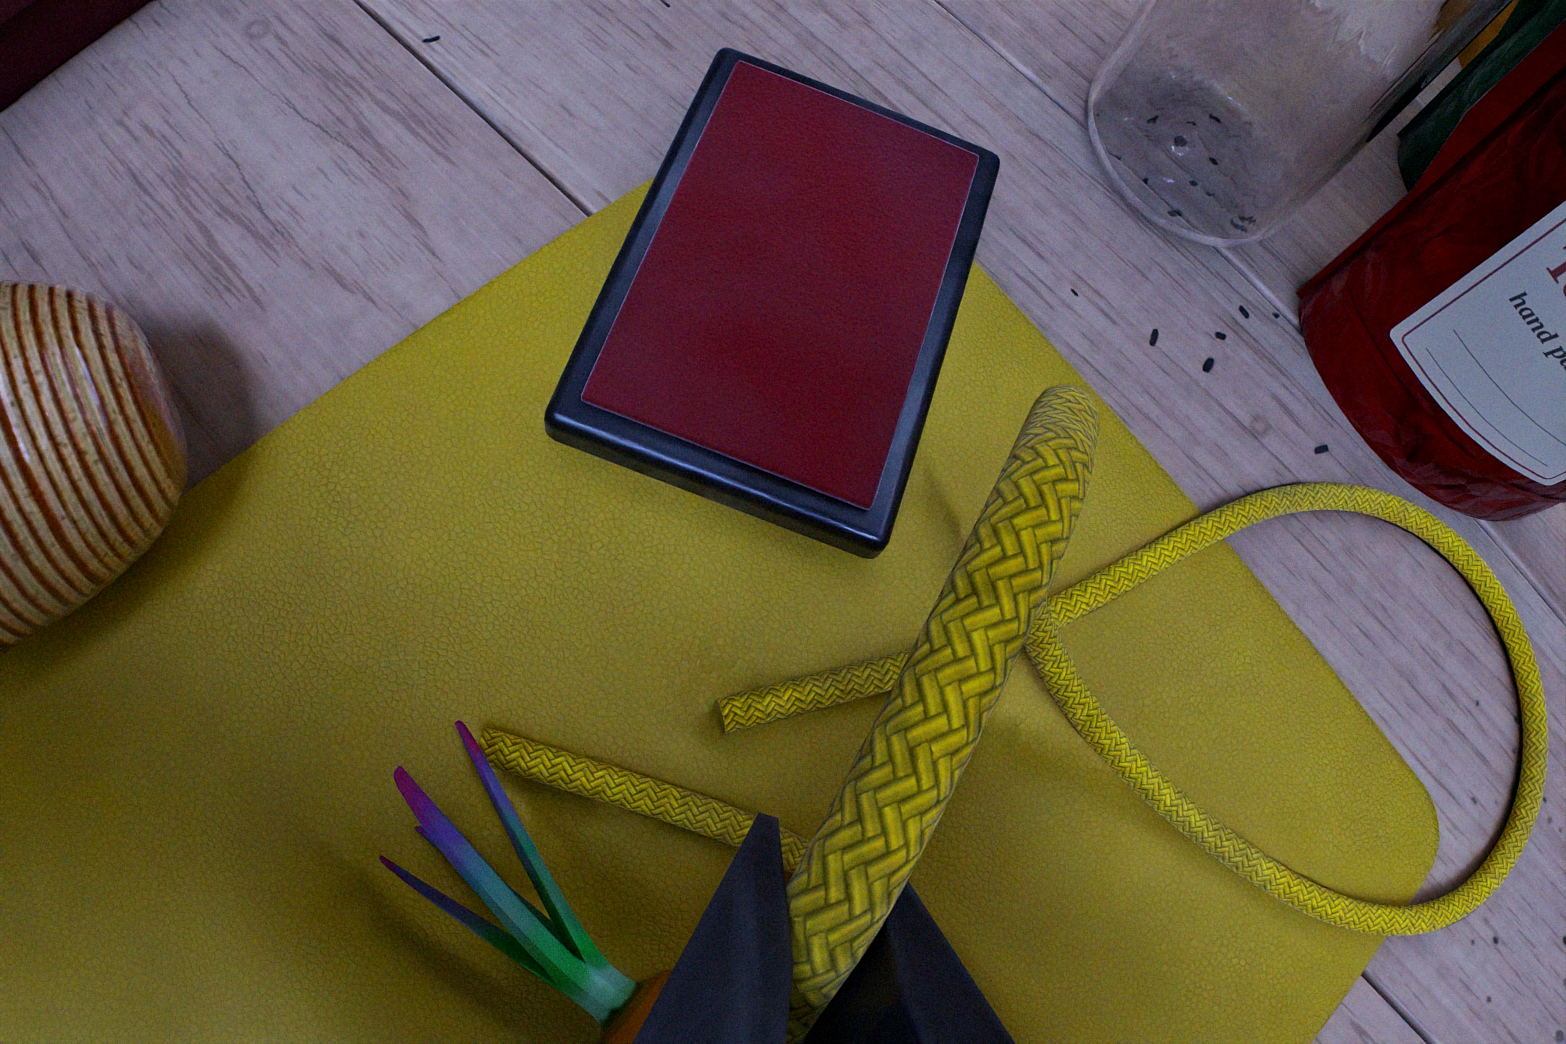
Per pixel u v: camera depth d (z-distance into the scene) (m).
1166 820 0.207
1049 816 0.203
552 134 0.231
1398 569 0.240
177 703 0.179
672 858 0.188
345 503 0.195
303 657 0.186
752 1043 0.051
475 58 0.234
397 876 0.178
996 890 0.196
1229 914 0.203
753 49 0.249
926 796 0.064
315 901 0.174
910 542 0.214
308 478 0.195
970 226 0.226
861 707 0.202
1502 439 0.216
